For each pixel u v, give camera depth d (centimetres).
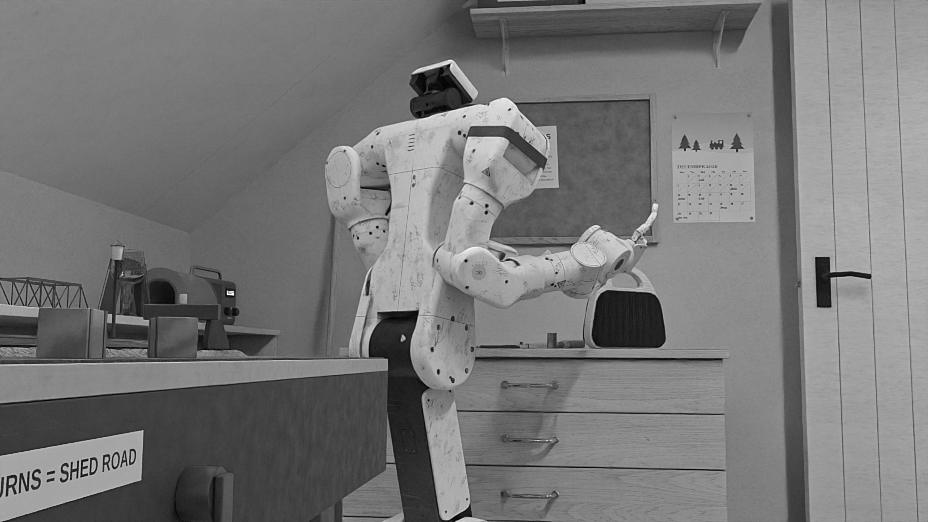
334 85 276.5
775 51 279.7
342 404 60.3
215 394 38.0
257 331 253.4
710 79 281.2
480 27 280.9
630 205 278.7
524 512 215.3
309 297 288.8
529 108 285.7
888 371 247.5
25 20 162.5
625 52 285.2
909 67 255.9
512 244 282.2
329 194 192.3
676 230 277.4
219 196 287.0
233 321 271.7
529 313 280.0
